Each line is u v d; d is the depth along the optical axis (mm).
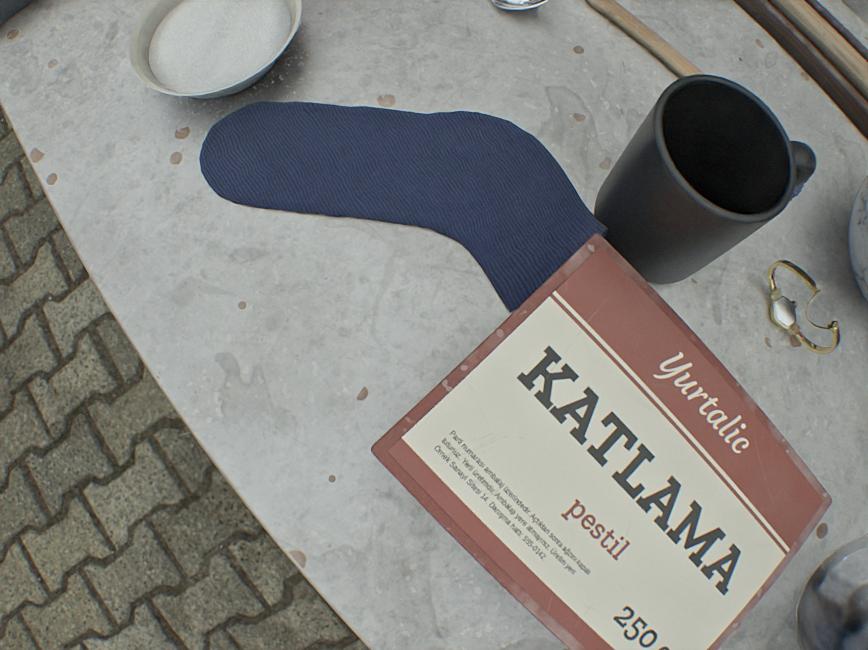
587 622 250
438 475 265
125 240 333
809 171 260
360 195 339
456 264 334
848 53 351
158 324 323
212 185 339
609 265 289
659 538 259
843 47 352
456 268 333
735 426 272
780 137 245
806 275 294
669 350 280
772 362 325
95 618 1035
